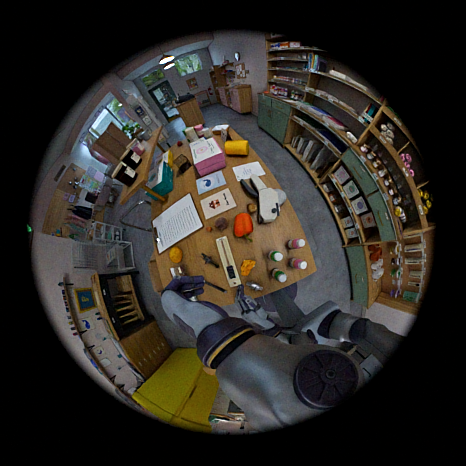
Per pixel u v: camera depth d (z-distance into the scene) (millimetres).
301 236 367
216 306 94
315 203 1120
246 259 389
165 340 1044
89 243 710
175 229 462
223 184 464
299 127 912
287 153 1335
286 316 476
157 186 443
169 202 508
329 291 867
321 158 869
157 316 1180
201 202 465
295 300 952
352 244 748
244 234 365
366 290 455
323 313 269
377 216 341
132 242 1548
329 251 977
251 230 347
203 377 436
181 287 176
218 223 394
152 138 367
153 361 505
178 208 482
